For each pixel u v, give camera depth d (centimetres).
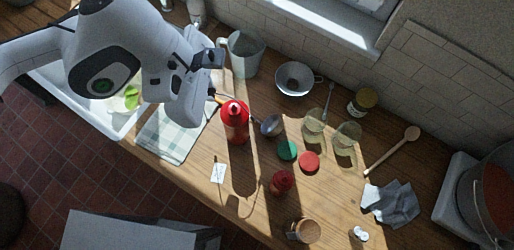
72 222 77.2
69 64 36.7
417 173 84.9
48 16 107.2
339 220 79.7
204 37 56.2
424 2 55.1
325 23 77.2
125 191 168.2
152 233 76.9
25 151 175.9
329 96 93.6
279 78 91.0
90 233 76.2
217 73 97.1
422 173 84.9
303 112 92.1
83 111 92.1
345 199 81.9
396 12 61.7
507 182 72.6
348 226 79.1
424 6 55.8
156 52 41.7
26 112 186.6
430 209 80.8
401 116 91.2
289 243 77.2
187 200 167.1
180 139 87.3
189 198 167.5
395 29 65.4
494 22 48.7
